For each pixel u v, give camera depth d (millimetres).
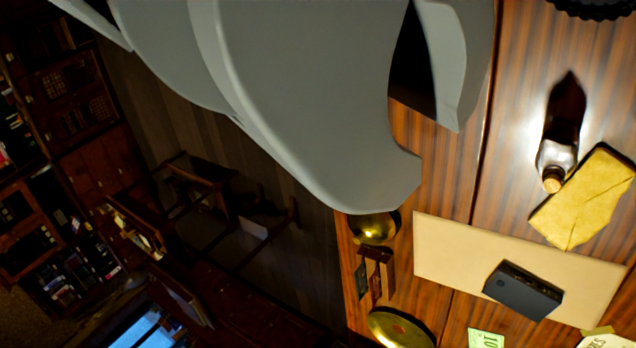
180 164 3191
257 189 2530
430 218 510
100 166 3293
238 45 51
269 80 58
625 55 257
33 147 3012
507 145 380
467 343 621
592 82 289
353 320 834
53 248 3166
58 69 2732
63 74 2810
